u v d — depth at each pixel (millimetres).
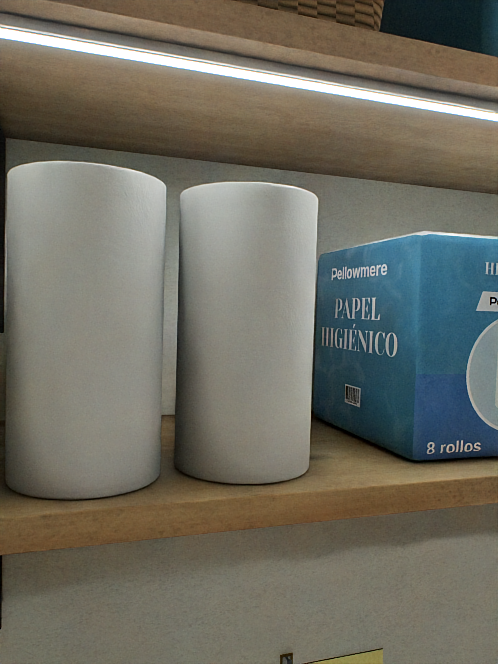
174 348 662
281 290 400
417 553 788
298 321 412
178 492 382
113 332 363
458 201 780
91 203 352
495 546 832
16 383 367
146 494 376
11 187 368
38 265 355
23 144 598
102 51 364
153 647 672
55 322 354
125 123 533
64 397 355
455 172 681
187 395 418
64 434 356
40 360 357
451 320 468
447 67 411
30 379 359
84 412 357
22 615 622
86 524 345
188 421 417
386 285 504
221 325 398
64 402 355
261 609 715
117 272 362
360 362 547
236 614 704
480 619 830
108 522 349
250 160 652
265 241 394
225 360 398
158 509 359
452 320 469
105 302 359
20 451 366
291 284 405
